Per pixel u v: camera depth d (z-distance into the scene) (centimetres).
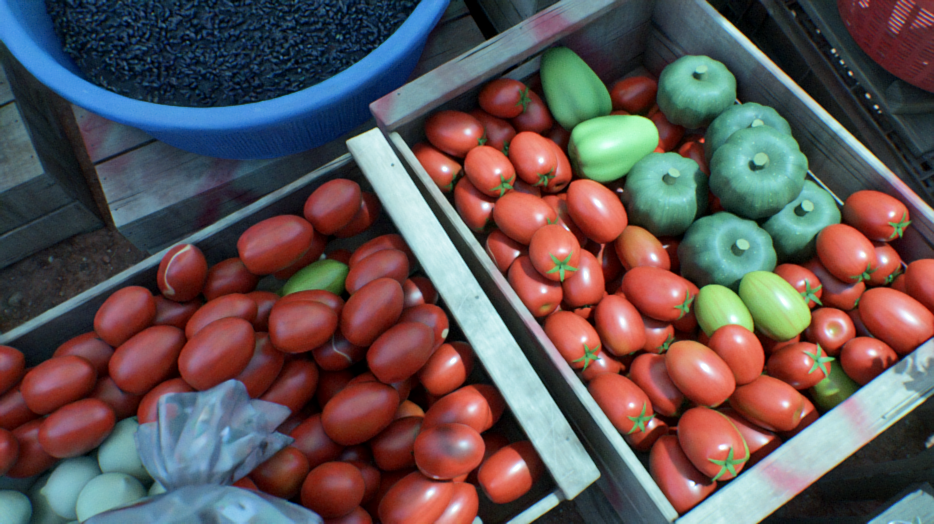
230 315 79.0
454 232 91.0
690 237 89.0
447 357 83.4
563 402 87.2
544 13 99.0
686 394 77.3
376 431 77.9
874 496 108.3
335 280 86.7
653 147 98.4
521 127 101.9
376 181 85.9
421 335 77.0
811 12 114.5
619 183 105.4
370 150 87.2
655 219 91.9
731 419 81.7
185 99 103.6
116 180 113.6
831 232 86.2
